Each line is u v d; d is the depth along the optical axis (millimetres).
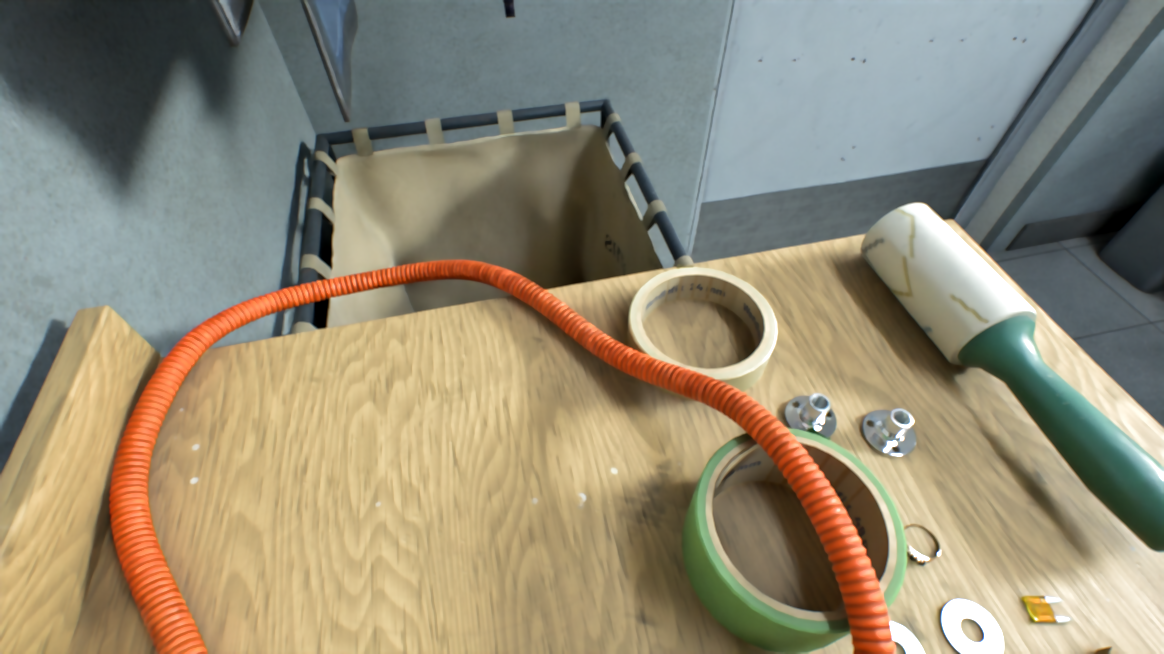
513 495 301
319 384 343
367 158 846
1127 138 1450
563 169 953
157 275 418
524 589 271
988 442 325
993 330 322
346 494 300
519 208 1012
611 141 1072
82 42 389
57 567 254
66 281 331
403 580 273
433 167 894
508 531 289
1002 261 1682
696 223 1442
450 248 1034
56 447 265
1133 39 1252
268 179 675
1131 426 333
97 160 378
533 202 996
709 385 286
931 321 349
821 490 233
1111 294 1602
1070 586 277
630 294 393
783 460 247
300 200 780
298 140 822
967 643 259
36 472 254
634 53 949
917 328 378
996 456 319
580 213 1016
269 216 656
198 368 349
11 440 279
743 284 368
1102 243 1736
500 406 335
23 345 295
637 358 322
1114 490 277
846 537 222
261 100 701
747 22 1076
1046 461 318
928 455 319
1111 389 349
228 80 613
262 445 317
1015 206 1580
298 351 358
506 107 966
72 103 366
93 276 353
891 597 227
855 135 1364
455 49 872
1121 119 1388
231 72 626
